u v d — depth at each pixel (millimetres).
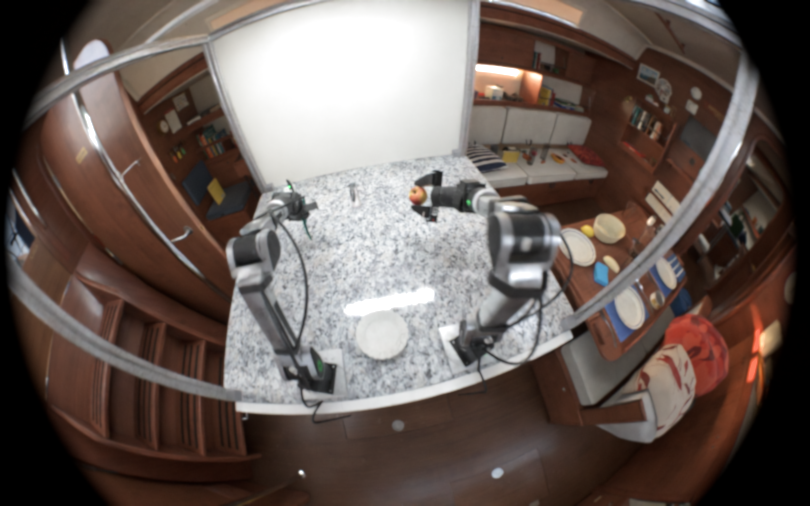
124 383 329
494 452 819
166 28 165
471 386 1105
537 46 1454
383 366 549
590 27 751
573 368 753
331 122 940
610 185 1811
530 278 273
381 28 647
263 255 336
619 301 626
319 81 774
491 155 1616
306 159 1053
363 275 740
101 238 421
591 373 682
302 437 908
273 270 345
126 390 320
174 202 521
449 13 618
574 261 767
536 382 1057
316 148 1022
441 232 846
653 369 357
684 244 936
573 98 1815
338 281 728
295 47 625
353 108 913
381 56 748
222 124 1532
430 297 679
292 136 937
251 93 710
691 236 846
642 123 1079
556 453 719
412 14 613
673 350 338
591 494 387
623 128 1393
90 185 258
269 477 684
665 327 686
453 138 1145
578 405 663
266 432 894
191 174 1305
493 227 283
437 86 901
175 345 751
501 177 1621
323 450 867
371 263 770
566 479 567
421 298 678
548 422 860
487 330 388
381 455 864
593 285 703
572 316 552
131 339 486
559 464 660
